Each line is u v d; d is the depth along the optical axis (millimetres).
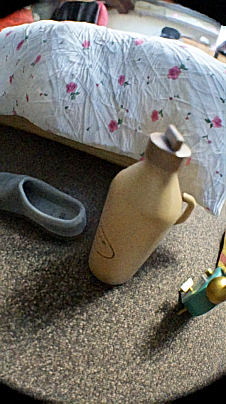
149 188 184
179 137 154
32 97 306
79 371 190
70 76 269
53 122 307
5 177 363
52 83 276
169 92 270
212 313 294
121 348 231
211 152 271
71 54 258
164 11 1560
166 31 1783
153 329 263
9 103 375
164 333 259
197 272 366
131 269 269
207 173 282
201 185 297
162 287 328
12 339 201
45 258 323
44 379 166
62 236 349
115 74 279
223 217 530
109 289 308
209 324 275
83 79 275
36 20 1296
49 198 395
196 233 452
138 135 332
